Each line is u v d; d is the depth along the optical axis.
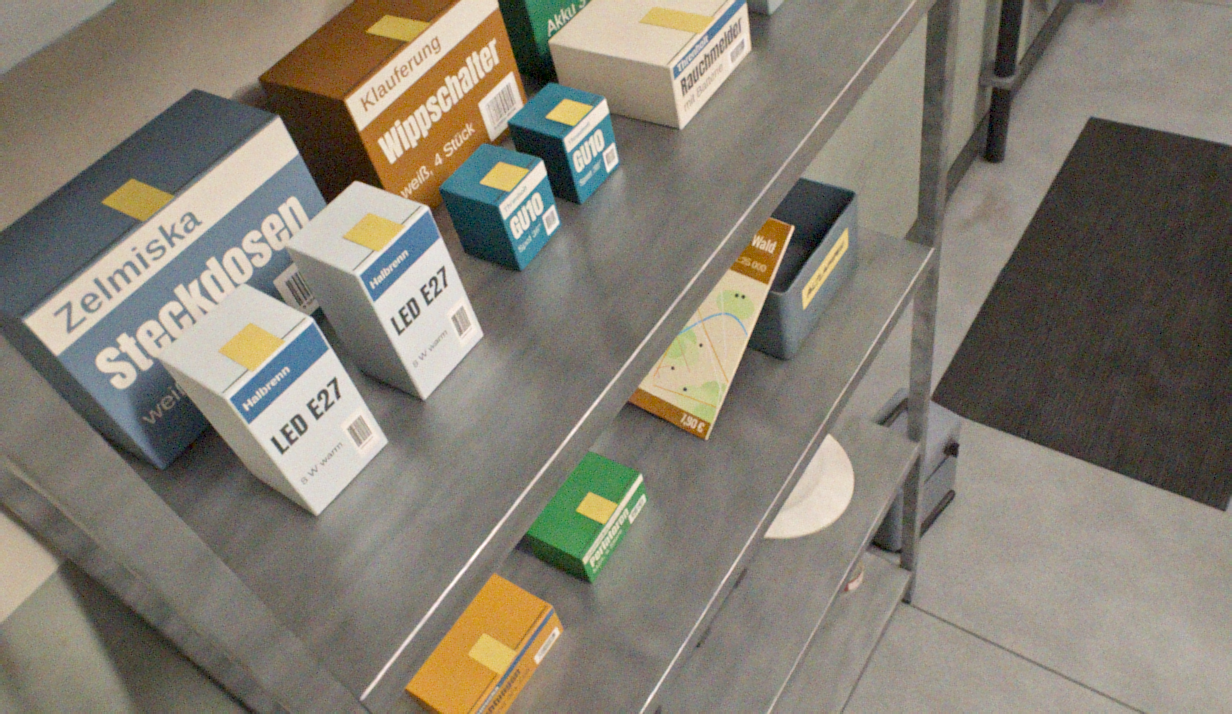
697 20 0.805
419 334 0.639
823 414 1.070
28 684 0.804
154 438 0.651
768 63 0.854
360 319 0.624
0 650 0.774
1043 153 2.671
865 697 1.809
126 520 0.373
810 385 1.098
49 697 0.825
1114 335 2.235
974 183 2.641
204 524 0.629
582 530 0.967
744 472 1.039
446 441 0.640
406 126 0.743
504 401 0.654
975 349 2.275
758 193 0.746
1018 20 2.361
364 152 0.722
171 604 0.408
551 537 0.968
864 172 2.036
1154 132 2.644
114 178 0.633
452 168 0.801
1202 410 2.072
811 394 1.090
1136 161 2.584
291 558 0.601
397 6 0.760
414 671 0.566
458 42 0.763
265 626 0.453
